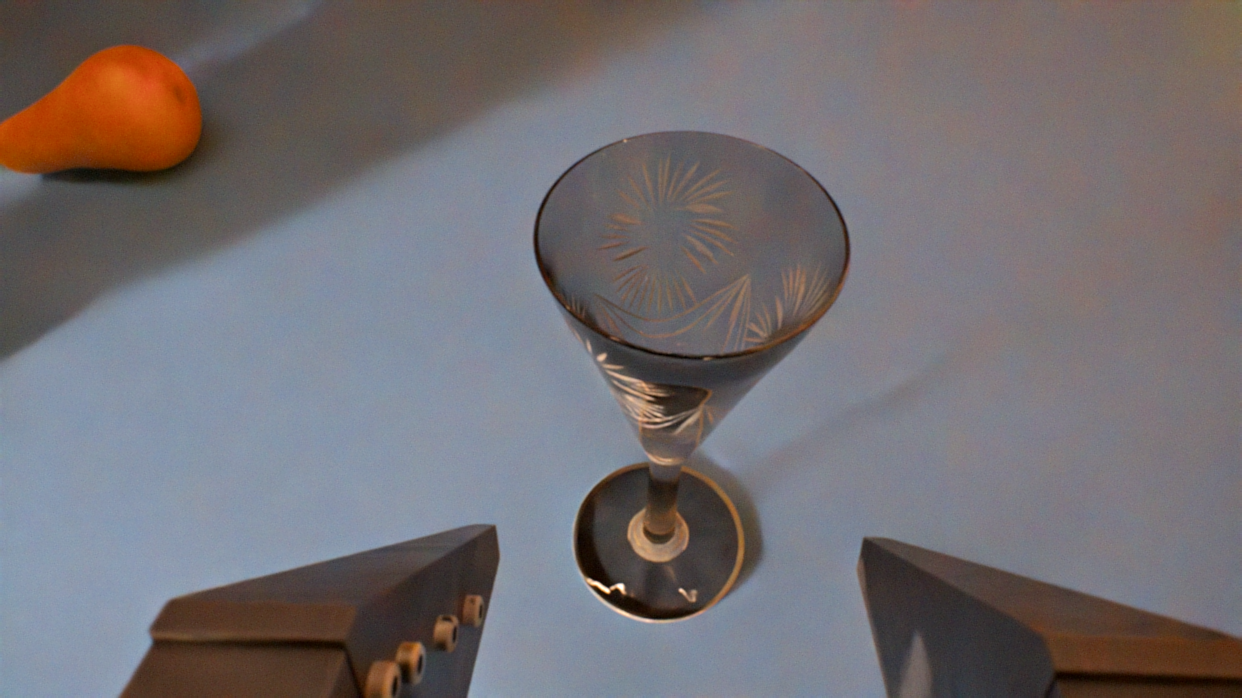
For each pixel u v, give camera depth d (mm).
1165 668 95
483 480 367
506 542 349
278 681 98
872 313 424
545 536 351
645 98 530
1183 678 95
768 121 516
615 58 556
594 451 375
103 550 347
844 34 573
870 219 464
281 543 349
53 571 341
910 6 595
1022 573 341
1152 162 494
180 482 366
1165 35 573
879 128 512
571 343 412
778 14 588
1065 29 577
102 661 319
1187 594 335
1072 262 445
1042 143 504
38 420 385
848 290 433
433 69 549
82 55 560
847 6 594
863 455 374
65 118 448
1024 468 370
